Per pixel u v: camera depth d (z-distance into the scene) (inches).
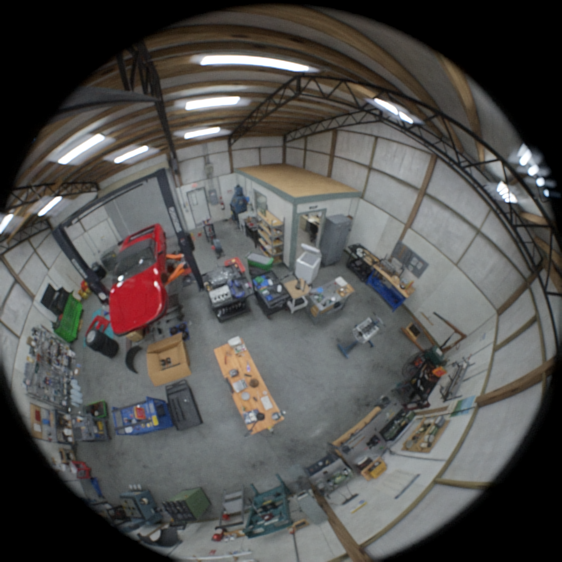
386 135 117.44
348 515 31.68
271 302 161.52
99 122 39.32
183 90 55.11
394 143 116.20
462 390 61.01
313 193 164.60
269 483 83.16
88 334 115.22
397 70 14.29
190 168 230.06
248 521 37.84
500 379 34.82
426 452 42.75
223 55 20.34
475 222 81.19
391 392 129.89
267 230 210.76
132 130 81.38
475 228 81.38
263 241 243.21
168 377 134.64
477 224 79.95
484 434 20.93
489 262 78.36
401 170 127.99
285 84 74.14
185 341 165.22
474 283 99.44
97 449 63.73
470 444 24.36
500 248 63.94
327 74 49.43
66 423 57.86
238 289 172.97
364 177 176.03
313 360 156.79
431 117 27.61
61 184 64.16
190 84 53.56
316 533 25.71
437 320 149.38
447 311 134.33
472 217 82.16
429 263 142.36
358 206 203.01
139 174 174.89
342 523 27.43
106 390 113.25
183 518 36.03
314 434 112.18
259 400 101.99
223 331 175.33
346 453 73.95
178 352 154.62
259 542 24.71
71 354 120.07
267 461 96.84
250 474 88.12
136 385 126.36
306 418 121.83
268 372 149.25
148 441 92.31
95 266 204.86
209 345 164.28
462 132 30.07
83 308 180.57
